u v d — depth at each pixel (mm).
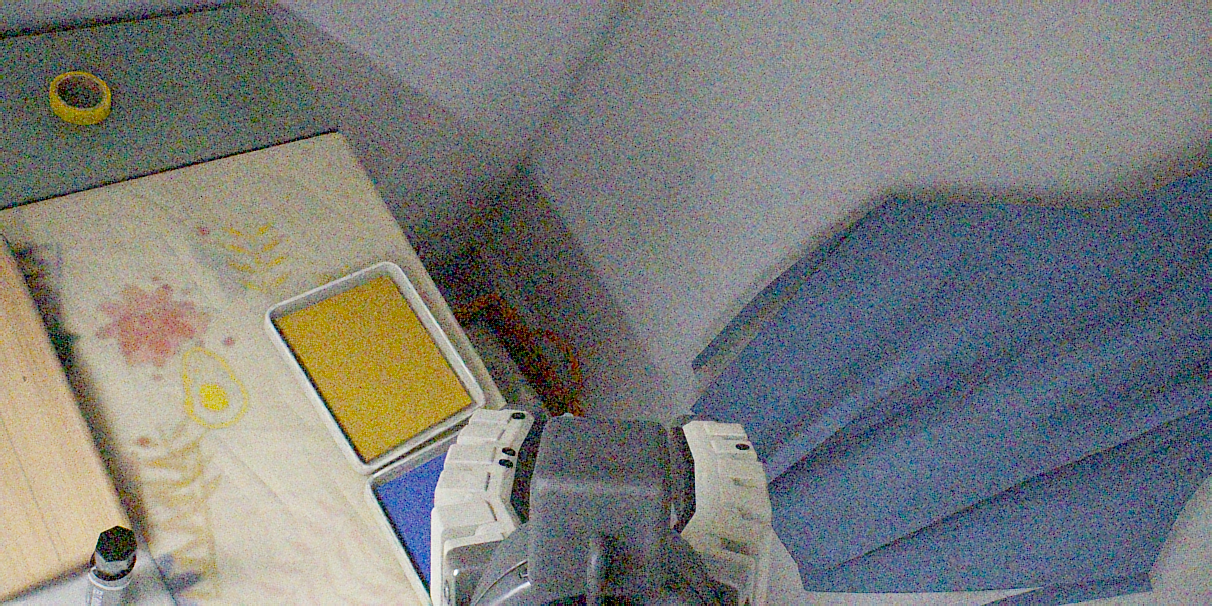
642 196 1456
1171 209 873
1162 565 1043
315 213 812
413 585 694
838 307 1174
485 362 1634
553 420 172
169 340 708
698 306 1444
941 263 1062
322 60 1071
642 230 1481
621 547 154
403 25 1099
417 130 1337
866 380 1169
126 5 840
